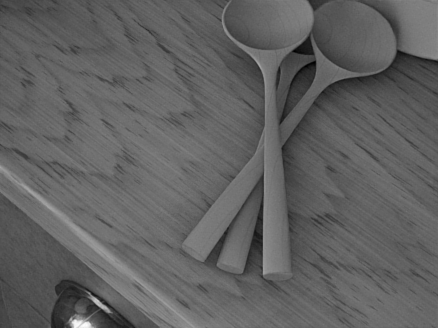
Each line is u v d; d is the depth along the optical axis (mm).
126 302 466
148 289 403
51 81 477
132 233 420
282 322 392
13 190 447
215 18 505
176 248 415
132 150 449
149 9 510
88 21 504
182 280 405
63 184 437
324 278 405
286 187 435
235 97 470
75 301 500
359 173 440
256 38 477
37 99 470
